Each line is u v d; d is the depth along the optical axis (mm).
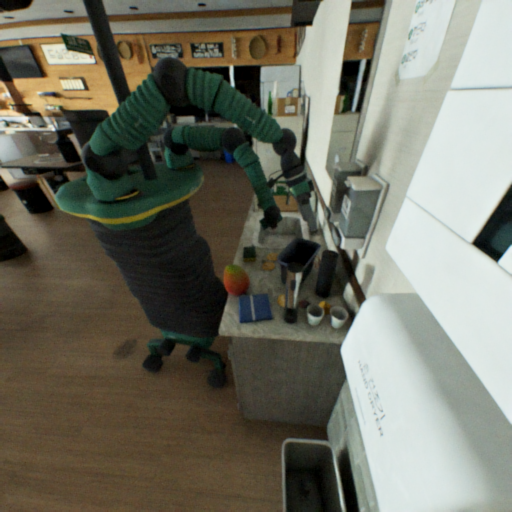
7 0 2384
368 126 743
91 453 1152
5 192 4431
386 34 649
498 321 170
